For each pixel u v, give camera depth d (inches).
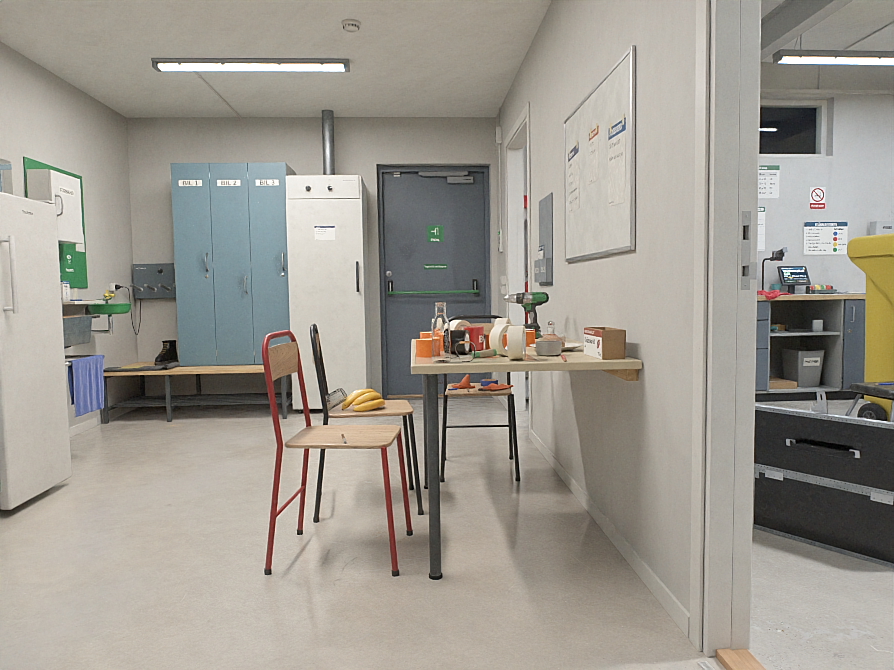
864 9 194.36
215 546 103.57
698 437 70.59
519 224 211.11
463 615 80.47
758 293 224.48
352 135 232.40
